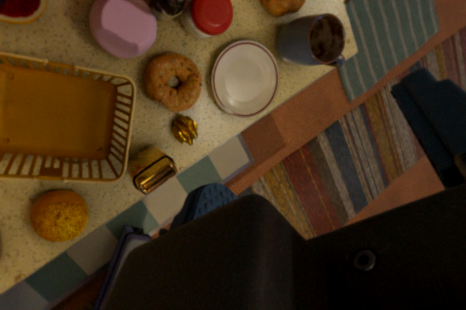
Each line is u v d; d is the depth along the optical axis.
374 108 1.948
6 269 0.462
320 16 0.483
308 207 1.894
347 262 0.055
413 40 1.955
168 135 0.522
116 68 0.466
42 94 0.431
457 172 0.064
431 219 0.051
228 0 0.453
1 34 0.401
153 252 0.054
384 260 0.051
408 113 0.083
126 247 1.262
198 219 0.052
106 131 0.476
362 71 1.838
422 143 0.077
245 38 0.542
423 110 0.079
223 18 0.453
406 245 0.050
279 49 0.556
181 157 0.540
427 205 0.053
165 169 0.418
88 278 1.421
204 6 0.438
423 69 0.093
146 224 1.483
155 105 0.502
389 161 2.115
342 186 1.978
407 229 0.052
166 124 0.516
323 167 1.875
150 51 0.481
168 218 1.524
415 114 0.081
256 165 1.676
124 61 0.469
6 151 0.422
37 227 0.441
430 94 0.081
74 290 1.406
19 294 1.313
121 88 0.475
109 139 0.477
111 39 0.410
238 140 1.594
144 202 1.456
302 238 0.052
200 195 0.126
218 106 0.548
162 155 0.447
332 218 2.002
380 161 2.077
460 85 2.262
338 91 1.803
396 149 2.118
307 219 1.912
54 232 0.445
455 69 2.199
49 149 0.448
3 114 0.417
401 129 2.096
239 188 1.662
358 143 1.955
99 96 0.462
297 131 1.742
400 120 2.073
